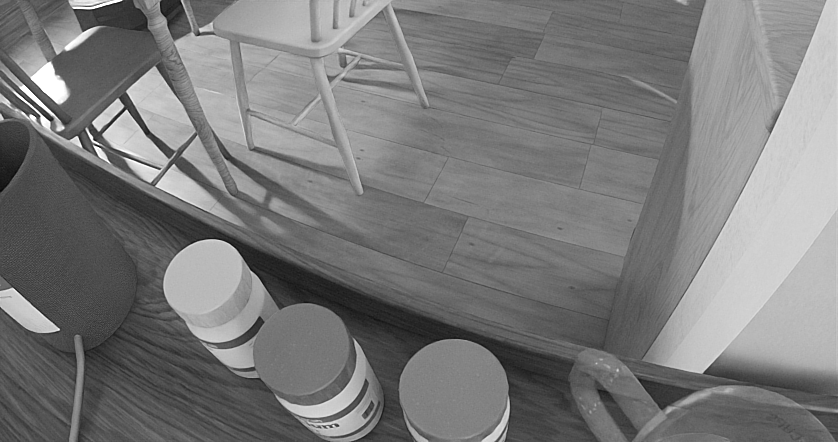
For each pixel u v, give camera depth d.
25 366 0.251
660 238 0.635
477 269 1.170
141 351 0.275
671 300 0.450
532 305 1.091
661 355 0.394
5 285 0.209
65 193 0.250
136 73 1.072
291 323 0.213
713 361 0.252
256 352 0.201
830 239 0.168
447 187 1.368
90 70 1.076
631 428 0.243
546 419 0.251
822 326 0.202
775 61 0.301
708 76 0.545
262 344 0.204
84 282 0.256
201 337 0.232
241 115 1.398
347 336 0.209
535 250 1.205
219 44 1.962
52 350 0.265
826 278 0.182
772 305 0.205
